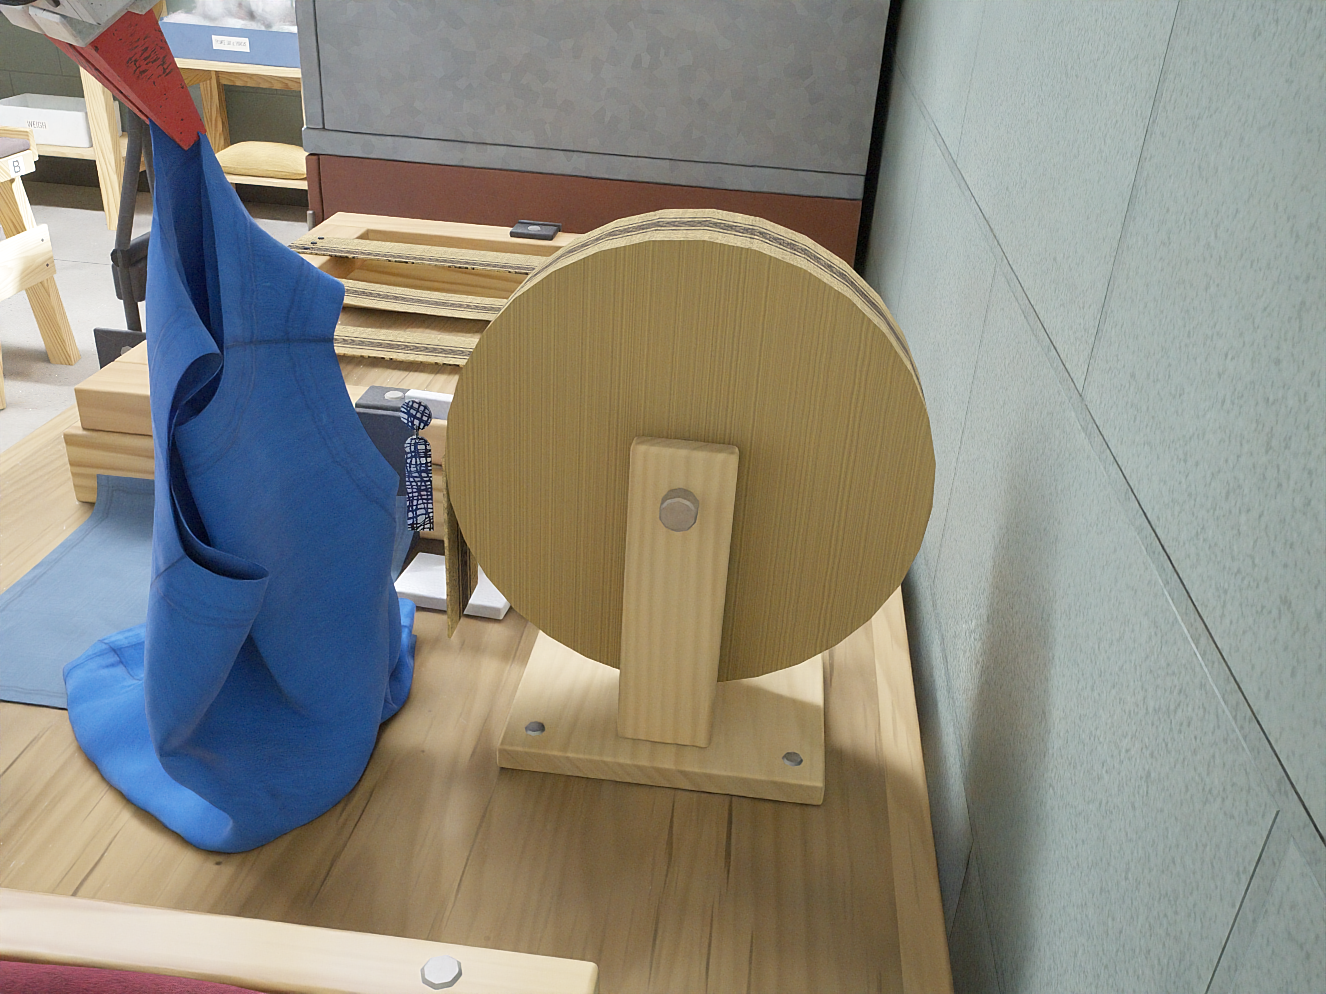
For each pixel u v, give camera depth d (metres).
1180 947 0.279
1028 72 0.566
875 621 0.665
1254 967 0.241
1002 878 0.454
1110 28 0.427
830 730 0.576
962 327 0.677
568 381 0.481
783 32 1.297
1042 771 0.413
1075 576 0.397
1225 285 0.293
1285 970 0.229
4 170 2.539
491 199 1.419
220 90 4.206
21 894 0.394
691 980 0.439
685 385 0.476
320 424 0.522
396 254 0.968
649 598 0.500
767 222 0.489
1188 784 0.284
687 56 1.320
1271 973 0.234
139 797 0.496
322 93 1.383
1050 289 0.475
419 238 1.041
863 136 1.339
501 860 0.487
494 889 0.473
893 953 0.456
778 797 0.525
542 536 0.517
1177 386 0.319
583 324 0.469
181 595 0.462
